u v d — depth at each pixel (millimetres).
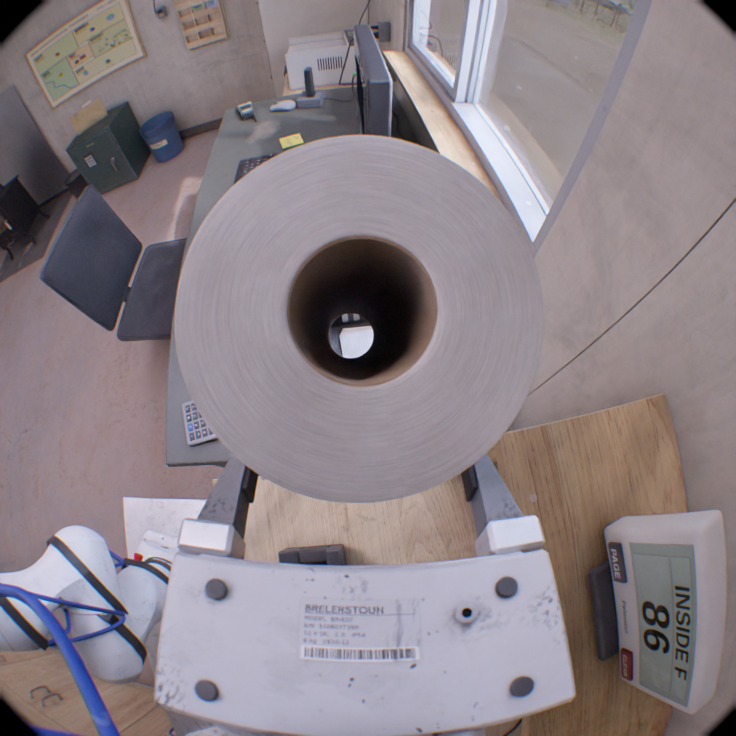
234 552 97
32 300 1777
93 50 1101
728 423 185
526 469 252
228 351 94
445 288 97
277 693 54
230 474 117
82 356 1596
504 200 592
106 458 1397
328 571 80
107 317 1065
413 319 131
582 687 175
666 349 267
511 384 101
